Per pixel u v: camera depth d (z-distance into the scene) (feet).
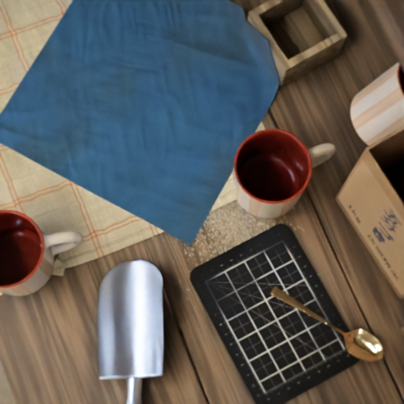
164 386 3.169
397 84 3.038
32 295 3.252
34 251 3.266
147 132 3.382
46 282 3.232
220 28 3.480
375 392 3.155
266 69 3.418
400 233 2.792
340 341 3.188
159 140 3.374
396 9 1.654
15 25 3.501
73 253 3.281
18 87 3.435
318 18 3.380
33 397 3.167
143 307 3.213
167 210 3.309
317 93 3.422
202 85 3.424
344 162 3.355
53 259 3.210
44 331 3.221
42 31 3.493
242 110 3.398
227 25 3.477
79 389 3.171
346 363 3.170
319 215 3.309
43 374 3.185
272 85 3.406
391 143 2.820
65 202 3.329
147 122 3.392
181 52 3.460
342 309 3.225
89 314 3.233
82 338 3.213
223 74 3.431
